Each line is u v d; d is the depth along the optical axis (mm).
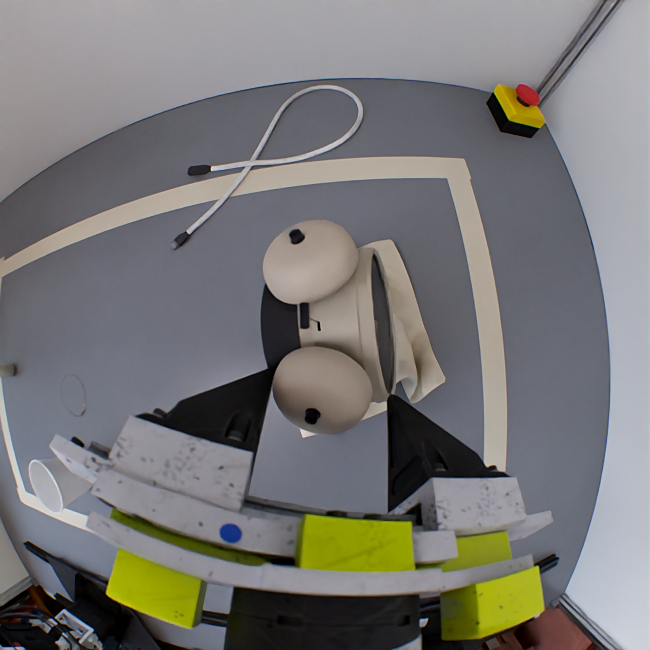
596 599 176
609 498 264
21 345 330
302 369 121
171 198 343
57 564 267
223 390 117
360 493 310
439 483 88
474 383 319
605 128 222
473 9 190
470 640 251
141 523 62
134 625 257
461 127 349
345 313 139
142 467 69
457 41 260
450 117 351
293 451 316
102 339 329
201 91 340
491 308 326
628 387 270
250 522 66
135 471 67
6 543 266
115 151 355
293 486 312
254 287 332
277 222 338
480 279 329
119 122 344
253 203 340
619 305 290
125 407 321
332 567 53
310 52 300
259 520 67
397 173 342
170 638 279
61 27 107
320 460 314
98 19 133
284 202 340
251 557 65
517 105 297
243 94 358
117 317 331
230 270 334
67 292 336
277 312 147
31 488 307
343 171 343
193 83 319
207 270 334
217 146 350
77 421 320
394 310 323
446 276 330
